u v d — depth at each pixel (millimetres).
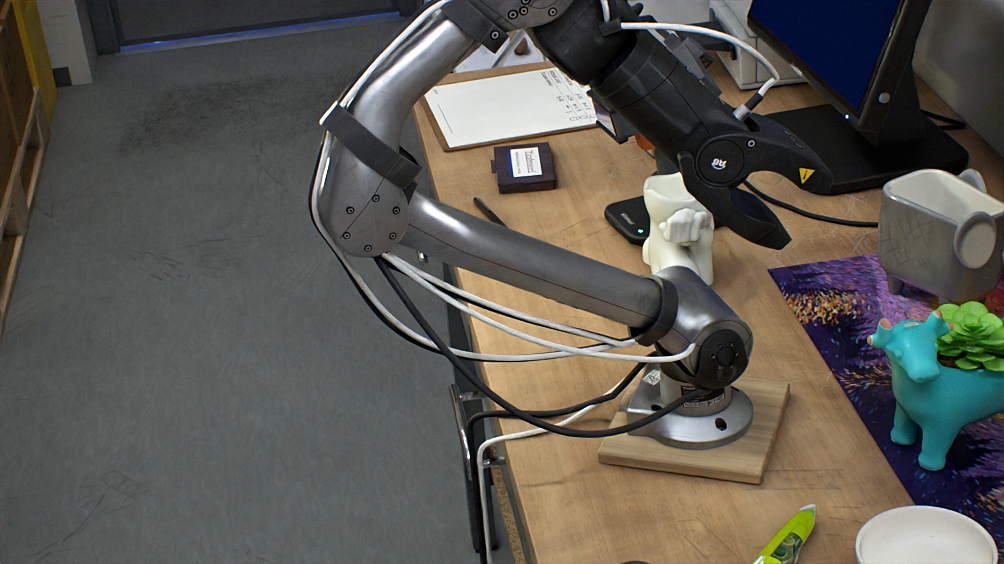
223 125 4338
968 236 1526
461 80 2267
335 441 2981
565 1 1195
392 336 3298
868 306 1642
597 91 1256
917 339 1330
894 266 1618
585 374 1574
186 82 4637
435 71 1201
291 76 4615
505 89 2214
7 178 3761
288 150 4159
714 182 1265
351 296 3458
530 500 1403
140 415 3110
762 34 1994
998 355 1383
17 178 3827
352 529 2746
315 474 2895
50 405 3167
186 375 3226
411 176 1221
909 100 1904
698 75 1309
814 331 1608
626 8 1218
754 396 1495
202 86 4600
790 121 2011
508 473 1636
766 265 1736
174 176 4072
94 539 2777
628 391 1518
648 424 1445
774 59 2132
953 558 1277
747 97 2137
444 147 2062
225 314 3431
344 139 1198
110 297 3537
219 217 3846
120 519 2821
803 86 2155
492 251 1290
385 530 2736
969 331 1379
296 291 3496
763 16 1993
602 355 1338
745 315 1648
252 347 3302
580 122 2096
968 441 1427
